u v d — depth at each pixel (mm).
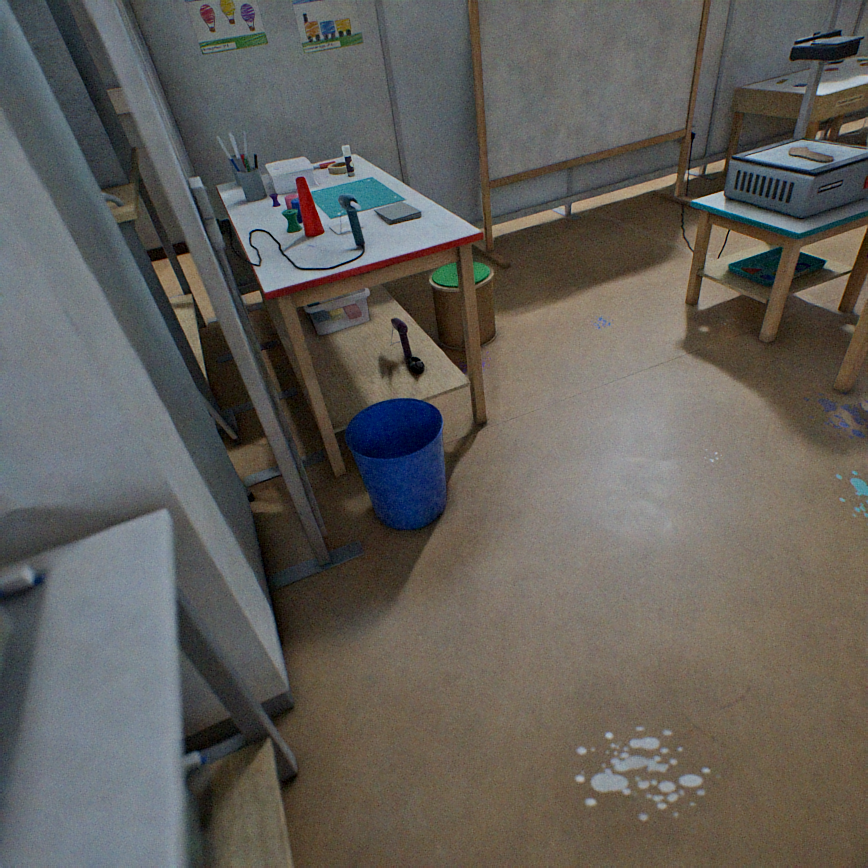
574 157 3242
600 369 2313
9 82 873
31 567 772
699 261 2489
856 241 2909
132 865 485
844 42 1888
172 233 4010
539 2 2742
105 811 521
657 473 1817
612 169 3692
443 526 1753
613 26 2939
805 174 2002
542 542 1657
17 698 621
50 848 504
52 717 599
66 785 543
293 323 1627
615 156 3650
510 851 1093
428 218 1827
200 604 1066
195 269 3826
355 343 2327
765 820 1085
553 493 1804
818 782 1122
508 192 3494
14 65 944
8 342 710
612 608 1463
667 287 2790
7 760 570
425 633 1473
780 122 4016
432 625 1489
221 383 2605
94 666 639
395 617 1522
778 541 1561
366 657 1442
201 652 924
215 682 976
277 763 1188
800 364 2170
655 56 3112
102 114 1991
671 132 3401
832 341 2261
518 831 1116
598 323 2604
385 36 2799
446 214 1835
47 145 955
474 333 1893
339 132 2950
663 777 1157
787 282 2151
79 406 785
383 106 2965
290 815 1188
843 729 1188
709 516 1657
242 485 1823
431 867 1089
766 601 1428
